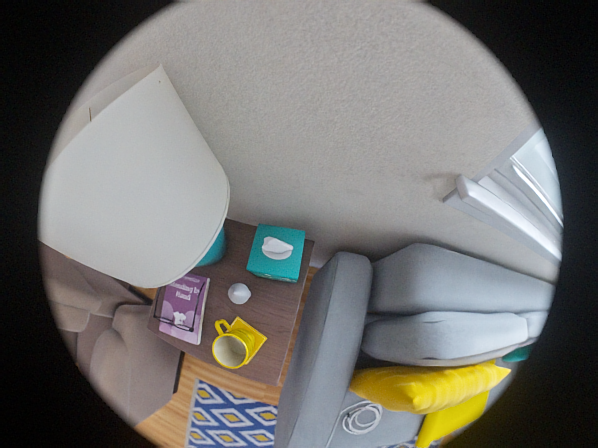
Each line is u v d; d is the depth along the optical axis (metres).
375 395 0.257
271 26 0.100
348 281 0.445
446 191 0.248
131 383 0.315
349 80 0.147
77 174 0.054
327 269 0.514
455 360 0.191
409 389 0.190
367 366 0.494
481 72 0.070
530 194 0.178
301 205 0.440
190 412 0.579
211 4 0.068
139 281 0.171
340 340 0.379
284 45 0.121
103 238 0.094
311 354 0.383
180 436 0.459
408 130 0.181
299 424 0.272
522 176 0.154
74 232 0.067
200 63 0.141
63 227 0.057
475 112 0.113
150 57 0.116
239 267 0.462
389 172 0.262
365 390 0.300
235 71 0.156
